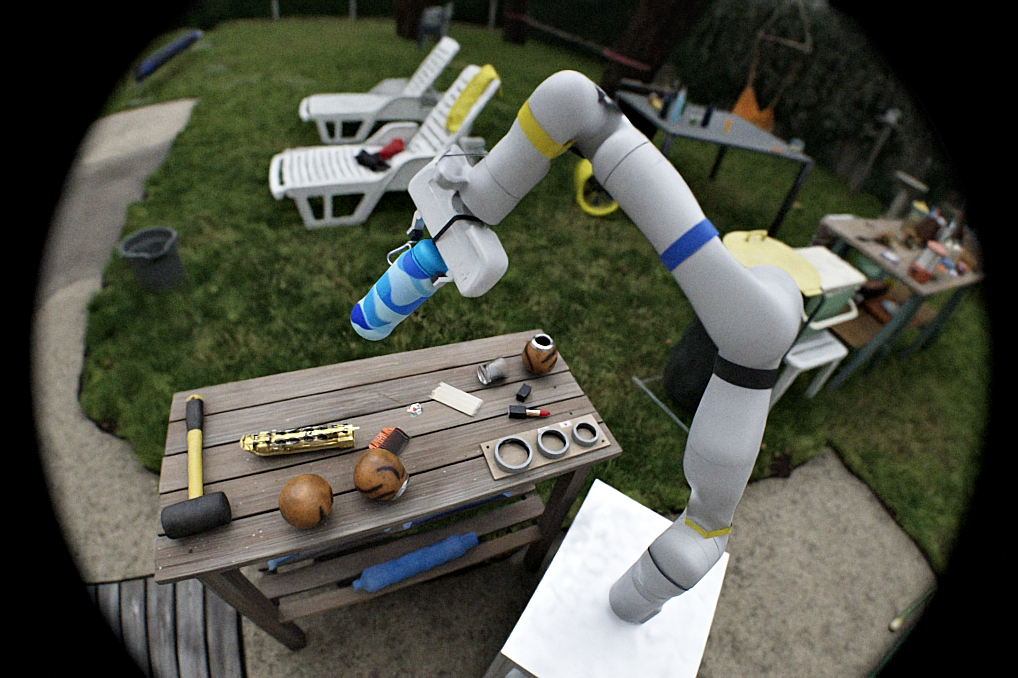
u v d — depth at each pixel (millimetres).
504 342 1097
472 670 1154
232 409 837
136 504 1317
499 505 1550
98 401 1522
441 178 502
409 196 3224
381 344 2059
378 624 1207
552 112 438
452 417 902
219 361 1811
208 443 771
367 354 2004
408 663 1143
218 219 2710
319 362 1907
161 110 4400
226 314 2009
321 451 800
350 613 1216
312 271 2415
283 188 2522
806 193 5035
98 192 2842
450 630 1225
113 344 1742
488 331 2243
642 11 5529
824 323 1776
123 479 1368
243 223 2673
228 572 714
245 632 1121
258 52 7273
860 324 2284
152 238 2129
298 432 772
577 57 11077
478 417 911
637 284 2757
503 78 7126
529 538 1189
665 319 2505
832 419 2093
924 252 1704
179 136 3617
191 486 672
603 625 822
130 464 1415
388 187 2766
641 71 6050
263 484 733
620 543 955
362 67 6705
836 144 5981
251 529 673
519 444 867
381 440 823
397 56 7818
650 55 5878
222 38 8821
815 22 5096
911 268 1758
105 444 1447
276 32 9468
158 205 2704
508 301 2459
